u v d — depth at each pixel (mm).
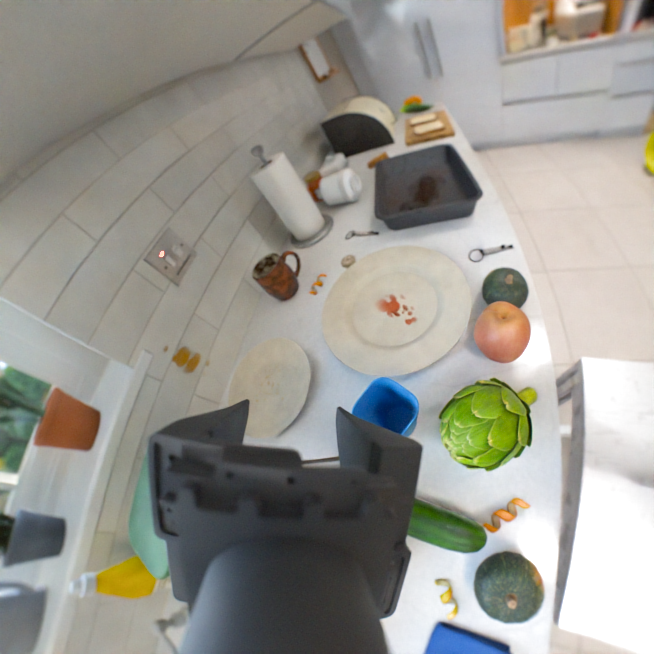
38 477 261
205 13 188
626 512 139
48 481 270
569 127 1268
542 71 1019
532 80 1113
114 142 271
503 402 181
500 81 1239
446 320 331
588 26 661
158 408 360
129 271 327
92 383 397
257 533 55
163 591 267
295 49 789
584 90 967
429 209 417
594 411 225
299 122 803
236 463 63
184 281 425
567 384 307
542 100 1209
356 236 558
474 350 304
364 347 377
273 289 508
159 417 360
